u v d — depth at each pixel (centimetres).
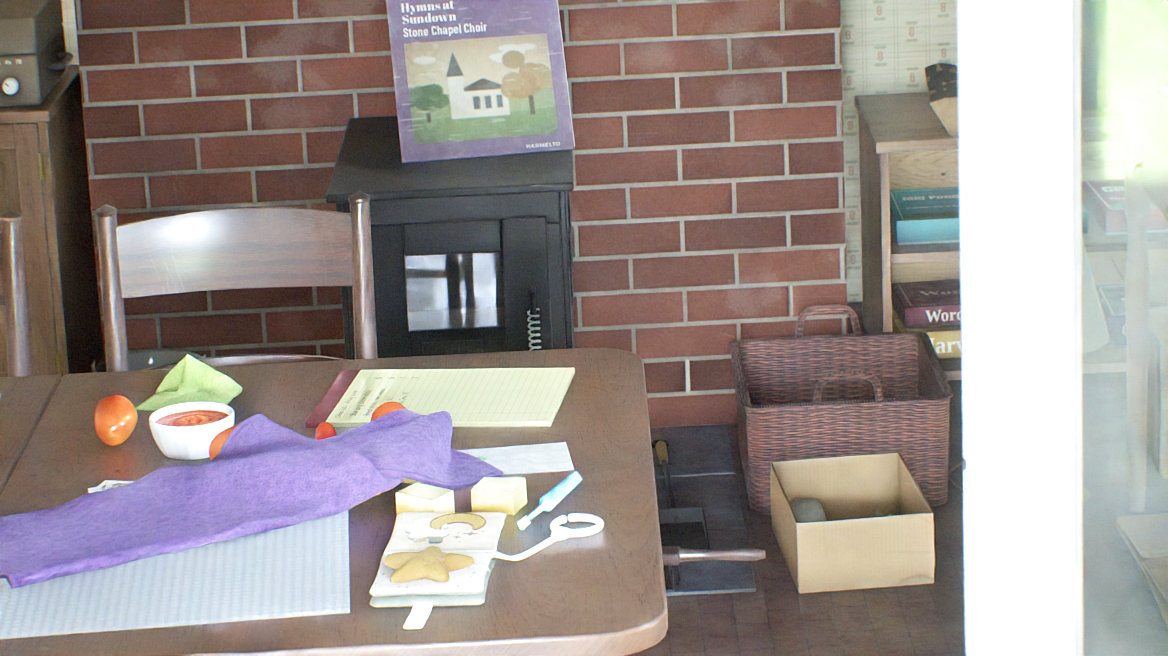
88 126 611.6
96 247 617.6
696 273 619.9
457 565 315.7
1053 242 192.2
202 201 615.5
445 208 537.3
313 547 331.3
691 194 615.9
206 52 608.1
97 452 367.1
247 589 319.0
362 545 331.2
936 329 621.4
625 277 619.9
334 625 309.0
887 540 534.1
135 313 621.1
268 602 315.0
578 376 387.0
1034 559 197.3
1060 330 193.6
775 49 608.8
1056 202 191.6
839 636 515.3
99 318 650.9
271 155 613.3
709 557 537.7
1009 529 196.8
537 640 303.2
